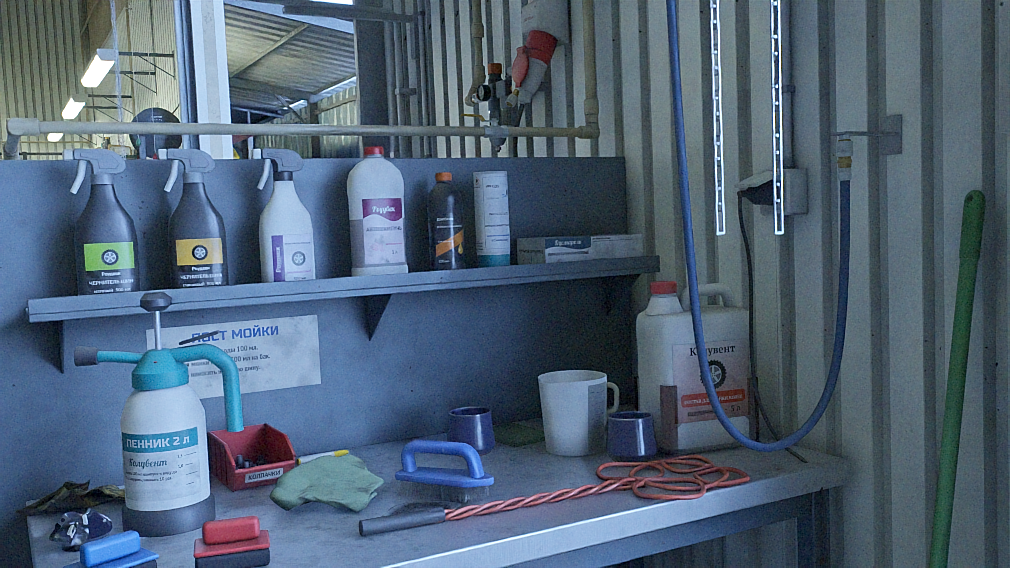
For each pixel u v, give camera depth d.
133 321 1.603
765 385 1.766
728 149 1.810
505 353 1.955
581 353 2.046
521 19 2.286
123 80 9.215
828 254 1.626
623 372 2.103
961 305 1.346
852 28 1.536
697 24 1.863
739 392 1.671
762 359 1.768
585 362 2.052
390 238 1.710
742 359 1.670
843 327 1.448
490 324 1.935
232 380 1.376
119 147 8.285
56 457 1.555
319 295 1.604
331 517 1.377
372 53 3.270
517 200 1.954
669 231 1.985
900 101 1.466
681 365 1.631
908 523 1.509
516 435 1.803
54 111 11.953
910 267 1.471
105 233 1.483
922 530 1.486
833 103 1.601
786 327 1.723
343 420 1.791
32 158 11.856
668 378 1.633
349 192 1.695
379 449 1.775
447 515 1.329
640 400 1.720
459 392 1.907
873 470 1.564
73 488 1.519
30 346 1.530
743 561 1.856
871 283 1.542
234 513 1.416
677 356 1.629
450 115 2.871
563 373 1.762
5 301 1.510
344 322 1.784
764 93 1.716
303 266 1.639
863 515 1.587
